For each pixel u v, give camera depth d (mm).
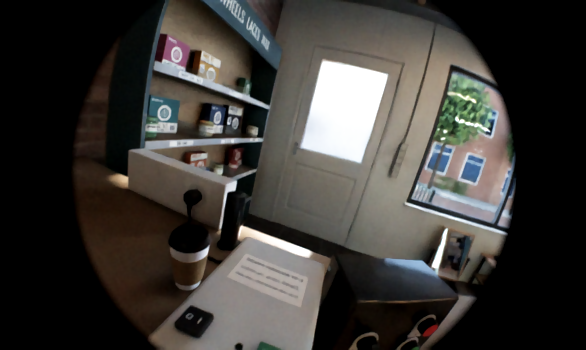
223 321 163
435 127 1909
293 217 2442
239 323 165
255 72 1839
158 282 304
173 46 883
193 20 1017
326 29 1958
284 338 161
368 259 290
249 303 189
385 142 2014
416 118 1908
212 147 1610
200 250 285
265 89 1846
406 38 1785
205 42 1172
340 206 2274
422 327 223
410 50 1799
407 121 1935
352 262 275
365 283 236
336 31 1938
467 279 2030
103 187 529
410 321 227
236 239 443
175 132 1092
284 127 2263
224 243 435
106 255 312
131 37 652
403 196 2076
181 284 297
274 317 180
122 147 753
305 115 2182
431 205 2052
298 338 164
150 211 495
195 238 291
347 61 1973
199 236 299
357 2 1810
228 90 1175
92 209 416
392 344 239
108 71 696
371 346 207
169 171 508
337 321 229
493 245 1887
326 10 1918
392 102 1940
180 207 521
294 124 2217
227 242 434
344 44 1945
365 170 2130
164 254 370
